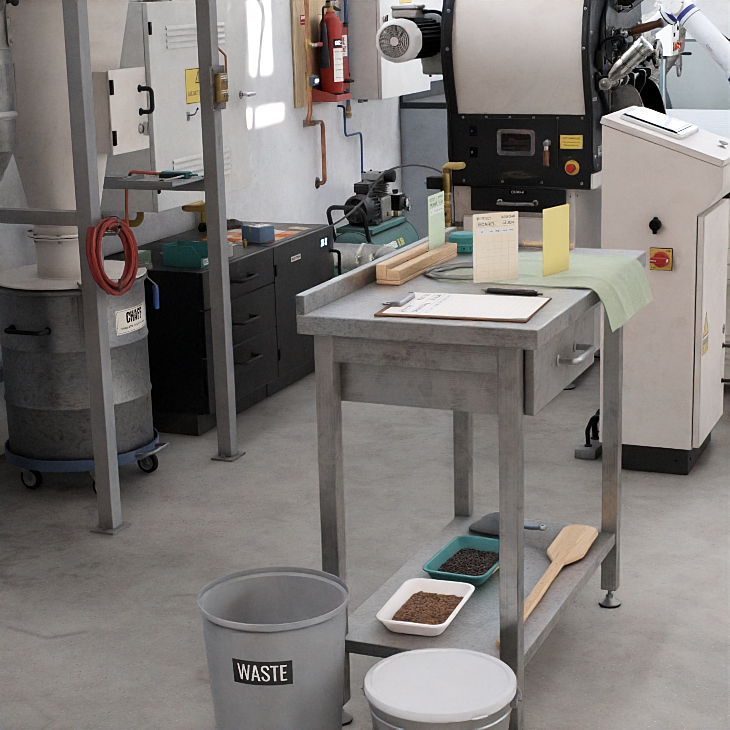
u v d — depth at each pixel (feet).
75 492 15.935
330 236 20.438
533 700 11.047
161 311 17.606
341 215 25.575
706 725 10.591
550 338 9.694
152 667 11.759
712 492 15.387
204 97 15.995
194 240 19.519
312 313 10.066
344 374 10.247
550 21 18.080
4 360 15.654
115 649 12.098
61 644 12.214
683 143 15.214
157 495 15.773
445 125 27.342
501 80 18.519
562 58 18.107
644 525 14.518
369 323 9.850
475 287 10.772
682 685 11.206
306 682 9.597
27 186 15.311
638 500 15.217
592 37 17.999
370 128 26.450
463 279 10.985
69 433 15.430
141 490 15.944
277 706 9.590
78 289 15.083
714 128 26.698
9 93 13.460
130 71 15.045
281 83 23.174
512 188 18.947
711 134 16.228
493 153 18.871
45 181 15.160
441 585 11.263
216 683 9.767
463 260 11.826
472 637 10.564
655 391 15.802
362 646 10.549
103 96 14.779
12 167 17.124
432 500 15.394
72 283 15.244
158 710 11.049
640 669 11.490
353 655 11.880
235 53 19.546
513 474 9.792
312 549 14.146
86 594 13.222
